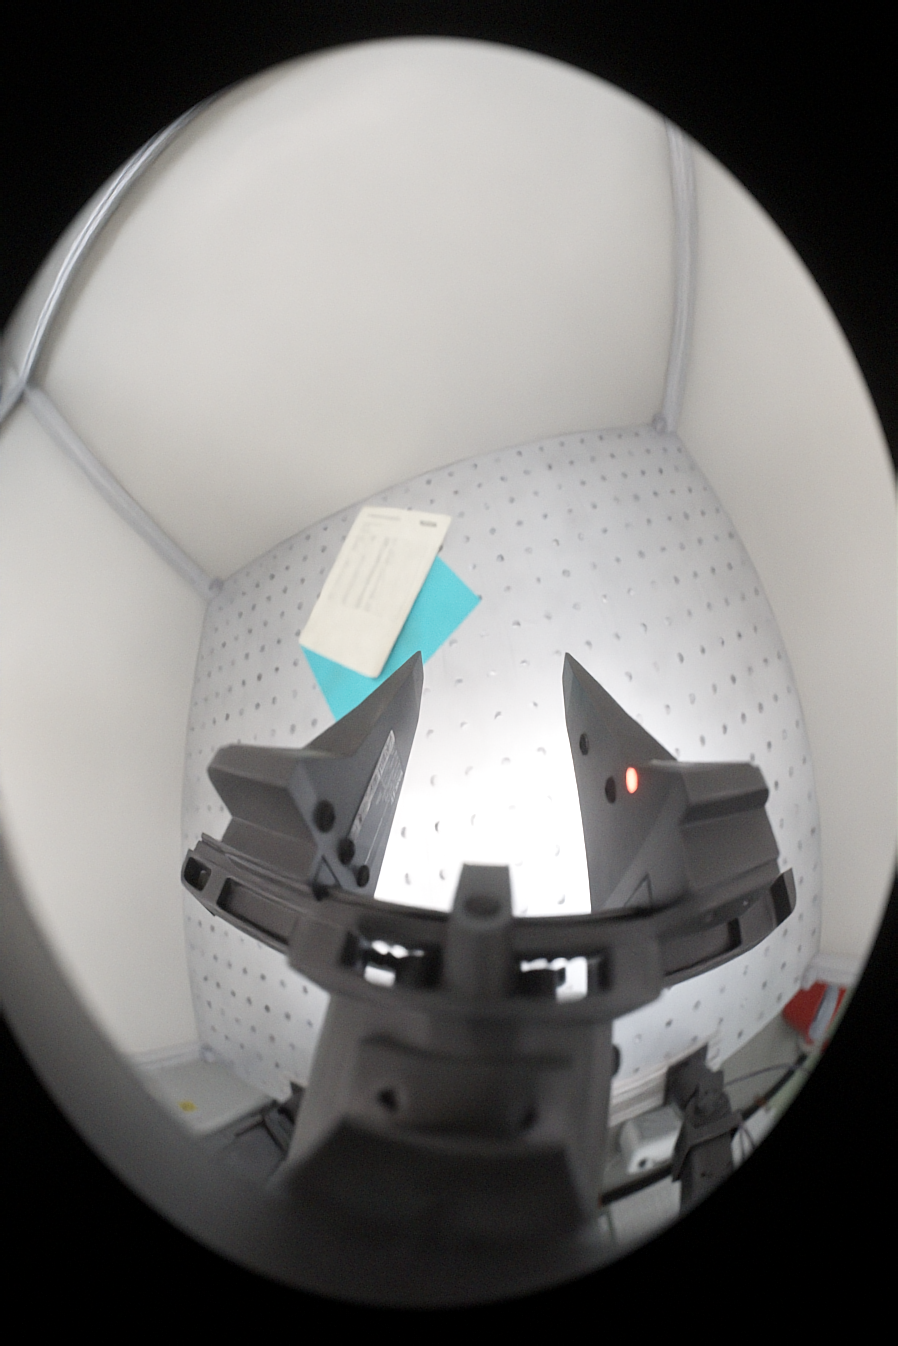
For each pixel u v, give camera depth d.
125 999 0.252
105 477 0.384
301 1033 0.351
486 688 0.450
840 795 0.127
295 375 0.417
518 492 0.543
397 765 0.107
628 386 0.444
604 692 0.090
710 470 0.401
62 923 0.188
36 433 0.168
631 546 0.441
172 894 0.473
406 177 0.183
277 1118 0.197
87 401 0.246
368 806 0.089
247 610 0.680
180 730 0.614
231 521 0.625
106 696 0.416
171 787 0.553
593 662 0.411
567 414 0.520
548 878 0.346
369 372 0.443
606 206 0.170
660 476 0.461
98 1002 0.189
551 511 0.508
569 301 0.334
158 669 0.571
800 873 0.173
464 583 0.514
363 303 0.343
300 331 0.357
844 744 0.130
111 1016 0.201
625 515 0.461
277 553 0.708
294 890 0.064
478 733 0.434
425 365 0.445
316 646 0.569
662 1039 0.204
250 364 0.374
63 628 0.314
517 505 0.534
